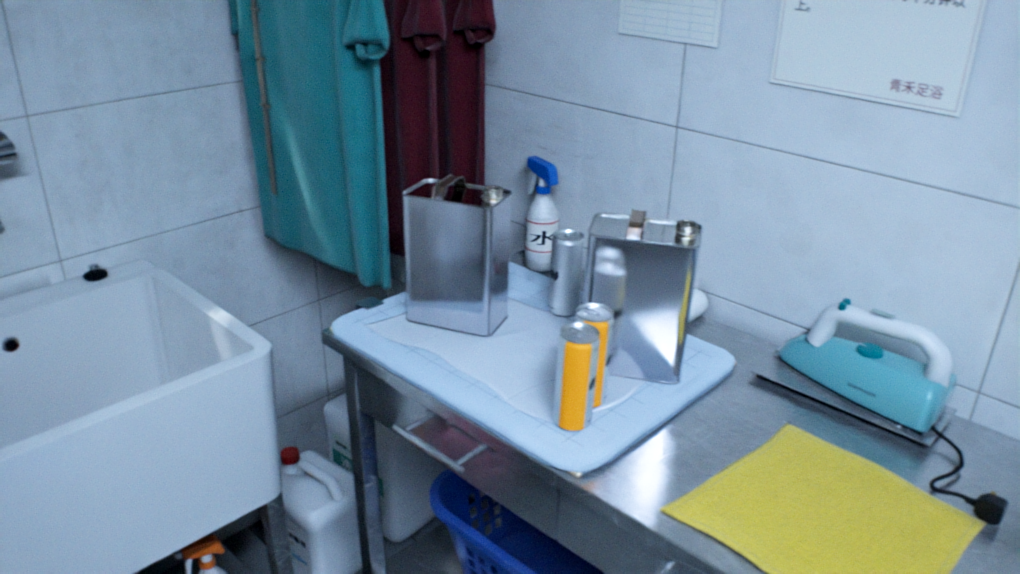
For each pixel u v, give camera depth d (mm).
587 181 1653
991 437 1202
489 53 1735
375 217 1542
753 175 1384
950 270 1199
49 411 1579
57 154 1540
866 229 1272
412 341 1396
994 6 1050
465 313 1407
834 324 1268
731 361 1364
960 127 1128
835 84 1232
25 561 1172
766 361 1369
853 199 1272
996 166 1110
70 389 1598
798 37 1250
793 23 1249
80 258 1637
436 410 1282
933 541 995
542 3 1591
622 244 1206
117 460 1231
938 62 1118
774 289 1424
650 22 1429
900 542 995
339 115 1505
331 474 2011
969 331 1205
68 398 1600
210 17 1676
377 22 1346
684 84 1424
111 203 1649
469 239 1346
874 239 1268
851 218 1284
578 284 1467
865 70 1194
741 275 1463
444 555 1796
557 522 1200
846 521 1029
